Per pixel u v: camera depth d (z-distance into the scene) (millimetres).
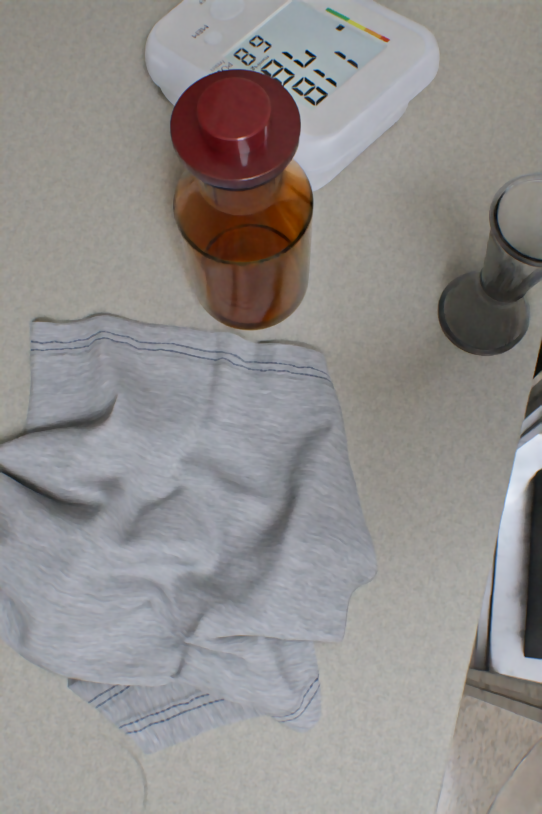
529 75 495
